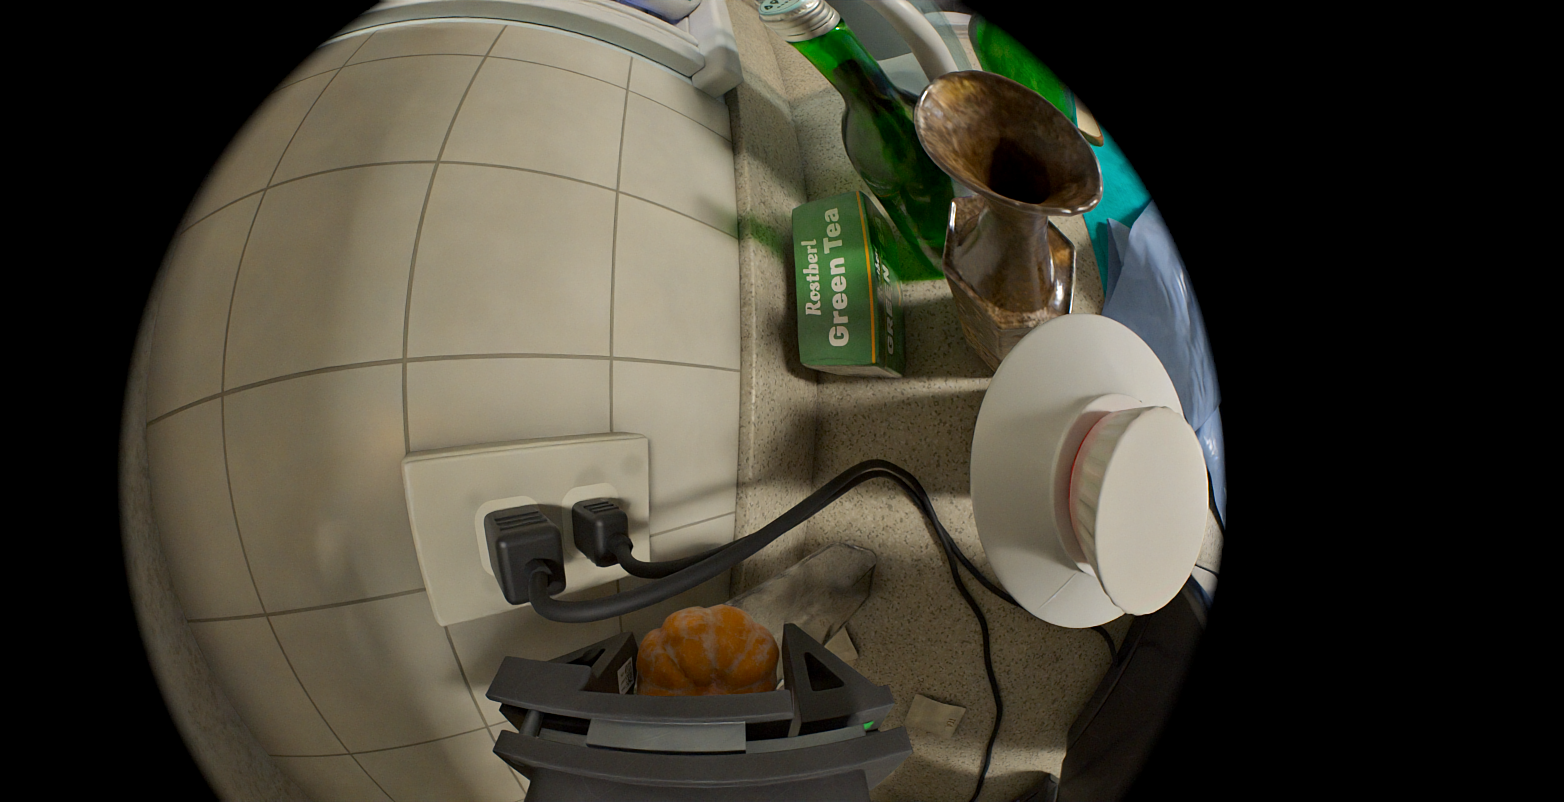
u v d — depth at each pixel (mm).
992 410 59
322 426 94
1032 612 51
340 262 80
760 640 120
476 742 156
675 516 229
